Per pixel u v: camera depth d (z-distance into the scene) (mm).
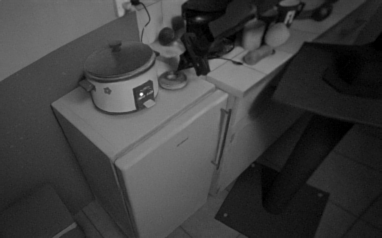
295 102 650
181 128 742
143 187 830
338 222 1153
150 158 742
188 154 874
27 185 1239
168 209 1094
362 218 1132
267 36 847
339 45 749
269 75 804
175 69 920
